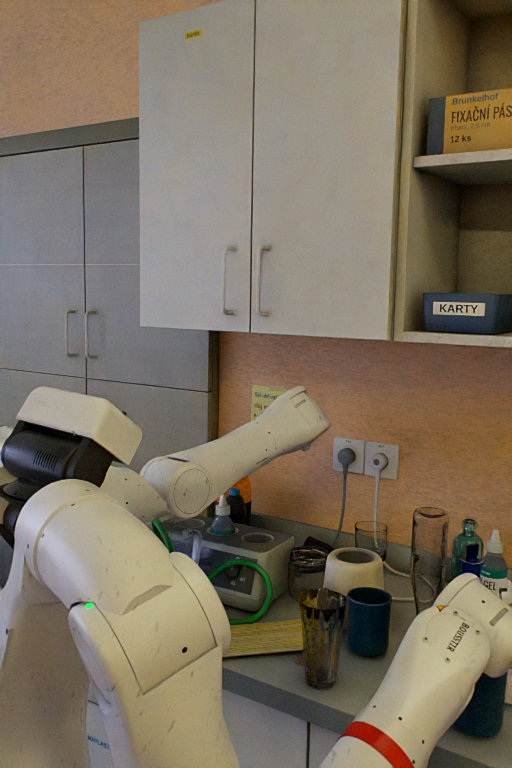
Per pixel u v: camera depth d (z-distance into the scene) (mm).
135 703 538
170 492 1108
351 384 1714
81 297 2116
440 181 1404
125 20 1977
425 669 739
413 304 1343
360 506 1734
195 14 1465
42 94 2182
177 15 1490
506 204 1466
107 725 566
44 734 746
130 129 1944
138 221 1966
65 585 589
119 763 559
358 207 1314
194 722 553
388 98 1262
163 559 588
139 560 575
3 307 2314
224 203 1474
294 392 1325
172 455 1189
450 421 1590
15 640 701
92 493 672
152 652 546
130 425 774
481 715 1035
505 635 785
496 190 1474
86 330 2063
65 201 2112
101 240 2049
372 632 1258
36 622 705
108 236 2032
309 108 1347
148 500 1082
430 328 1302
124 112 2012
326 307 1370
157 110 1544
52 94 2159
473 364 1549
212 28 1446
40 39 2163
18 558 684
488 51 1455
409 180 1277
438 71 1345
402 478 1667
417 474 1645
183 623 560
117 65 2009
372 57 1270
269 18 1374
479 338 1238
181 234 1542
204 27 1456
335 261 1350
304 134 1358
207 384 1893
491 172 1324
